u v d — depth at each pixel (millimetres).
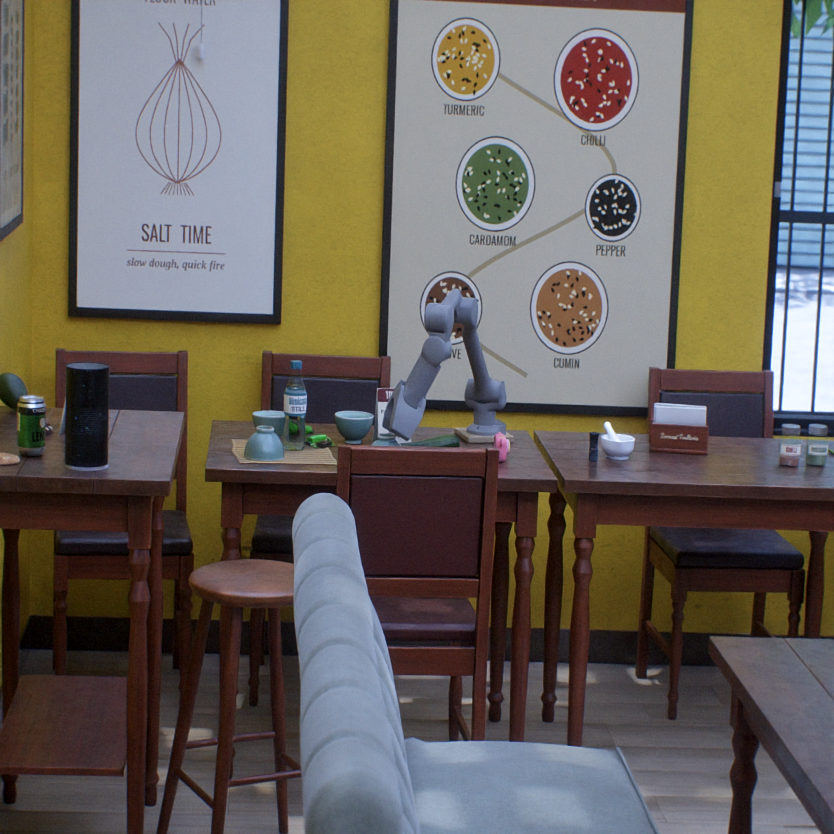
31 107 6529
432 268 6725
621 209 6739
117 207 6629
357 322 6756
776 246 6863
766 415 6765
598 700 6594
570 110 6681
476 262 6732
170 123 6602
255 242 6675
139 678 4785
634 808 4376
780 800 5804
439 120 6657
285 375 6673
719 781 5928
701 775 5969
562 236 6739
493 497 5335
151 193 6630
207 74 6587
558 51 6651
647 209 6744
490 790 4402
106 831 5361
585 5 6635
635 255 6764
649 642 6974
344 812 2896
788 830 5586
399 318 6742
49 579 6811
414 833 3529
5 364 6022
